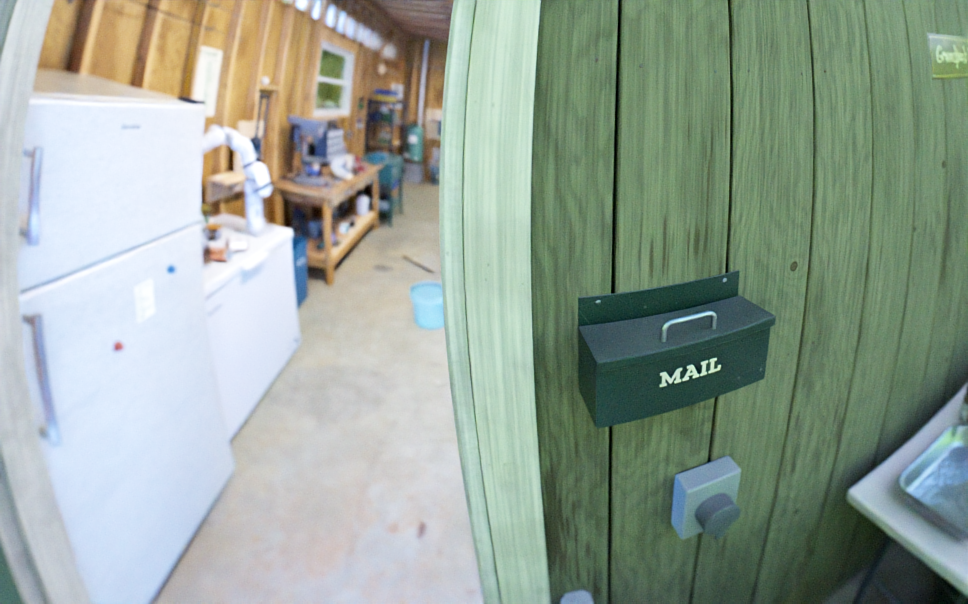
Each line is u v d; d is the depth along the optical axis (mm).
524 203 457
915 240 733
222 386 633
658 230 529
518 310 408
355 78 4711
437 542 495
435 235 3950
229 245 1074
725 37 658
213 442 416
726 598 279
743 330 425
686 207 554
